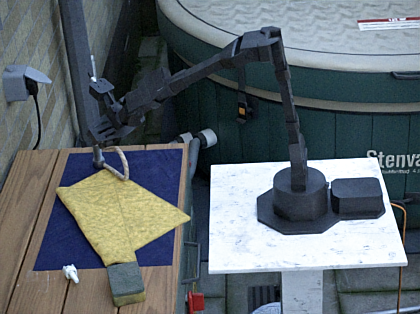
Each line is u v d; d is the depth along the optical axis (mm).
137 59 4774
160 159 2134
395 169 3077
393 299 2976
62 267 1784
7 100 2204
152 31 5108
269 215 1970
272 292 3042
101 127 1964
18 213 1969
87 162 2143
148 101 1869
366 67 2855
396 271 3104
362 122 2995
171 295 1688
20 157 2187
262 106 3132
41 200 2013
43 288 1732
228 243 1904
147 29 5083
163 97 1887
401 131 2995
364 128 3006
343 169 2135
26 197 2025
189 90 3452
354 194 1942
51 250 1838
